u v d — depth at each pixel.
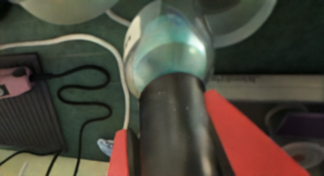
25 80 0.314
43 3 0.149
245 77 0.231
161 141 0.056
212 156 0.051
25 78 0.313
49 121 0.406
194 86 0.062
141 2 0.222
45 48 0.299
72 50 0.289
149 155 0.057
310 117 0.166
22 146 0.502
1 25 0.293
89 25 0.257
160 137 0.056
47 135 0.443
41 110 0.390
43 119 0.407
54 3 0.147
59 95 0.351
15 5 0.267
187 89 0.061
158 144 0.056
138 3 0.224
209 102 0.060
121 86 0.307
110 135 0.390
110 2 0.156
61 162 0.505
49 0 0.144
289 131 0.181
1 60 0.332
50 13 0.160
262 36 0.210
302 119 0.169
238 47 0.224
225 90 0.227
